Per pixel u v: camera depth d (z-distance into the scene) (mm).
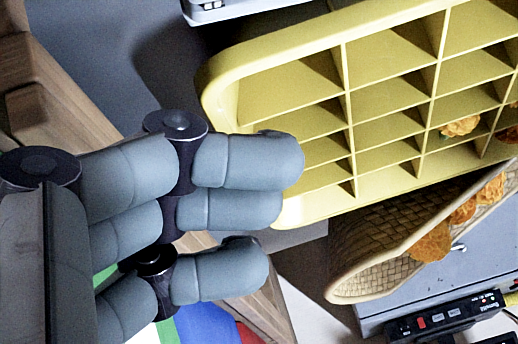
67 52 416
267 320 697
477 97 576
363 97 526
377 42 471
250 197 179
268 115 468
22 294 115
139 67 452
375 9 387
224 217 179
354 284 916
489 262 1652
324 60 473
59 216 129
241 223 181
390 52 468
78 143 248
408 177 700
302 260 2042
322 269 2029
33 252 123
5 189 137
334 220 789
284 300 1933
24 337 107
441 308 1698
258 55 389
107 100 478
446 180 734
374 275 933
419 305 1646
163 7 402
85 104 274
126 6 392
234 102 462
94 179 145
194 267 182
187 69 471
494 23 464
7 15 238
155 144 157
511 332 1774
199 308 532
